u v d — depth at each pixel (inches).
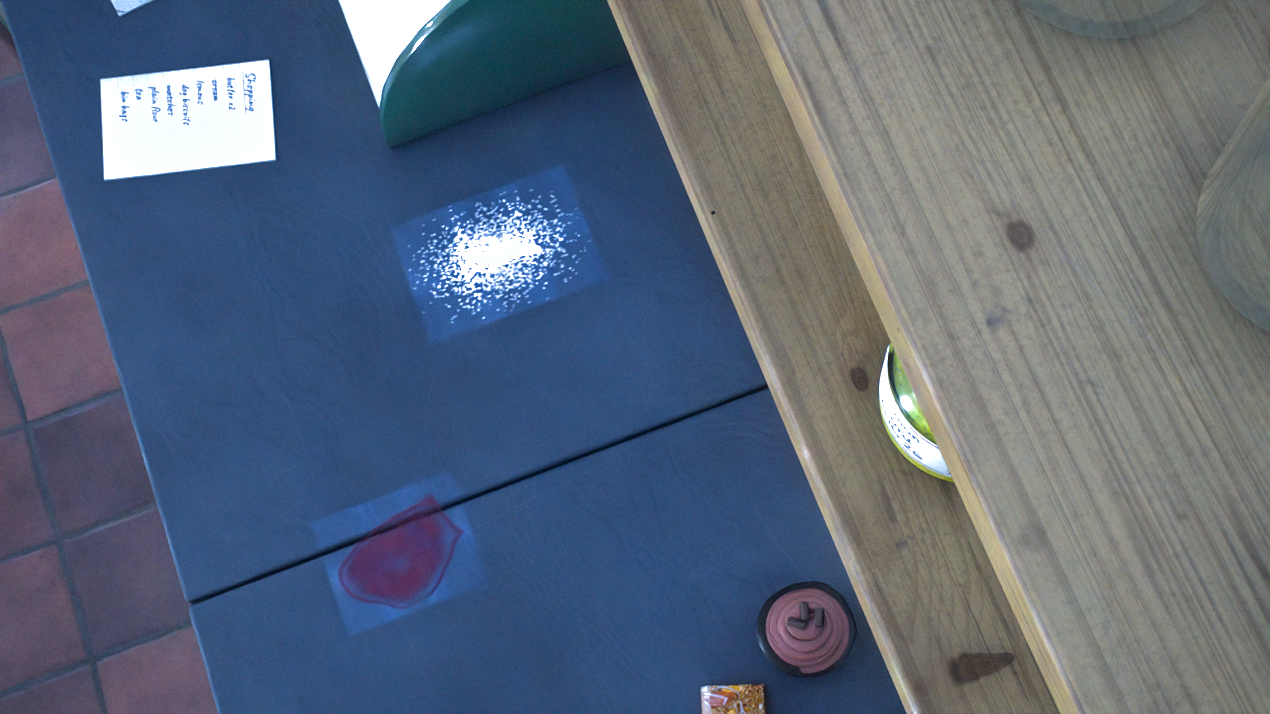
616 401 49.98
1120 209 20.03
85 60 54.19
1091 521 18.98
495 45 49.42
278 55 53.90
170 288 51.79
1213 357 19.45
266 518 49.53
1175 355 19.48
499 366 50.50
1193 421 19.25
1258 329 19.52
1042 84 20.55
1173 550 18.84
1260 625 18.56
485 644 48.10
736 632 47.81
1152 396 19.36
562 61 51.62
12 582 86.46
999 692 30.11
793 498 48.84
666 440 49.55
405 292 51.35
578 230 51.64
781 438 49.38
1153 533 18.91
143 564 86.36
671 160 52.14
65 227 92.01
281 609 48.72
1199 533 18.88
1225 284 19.70
